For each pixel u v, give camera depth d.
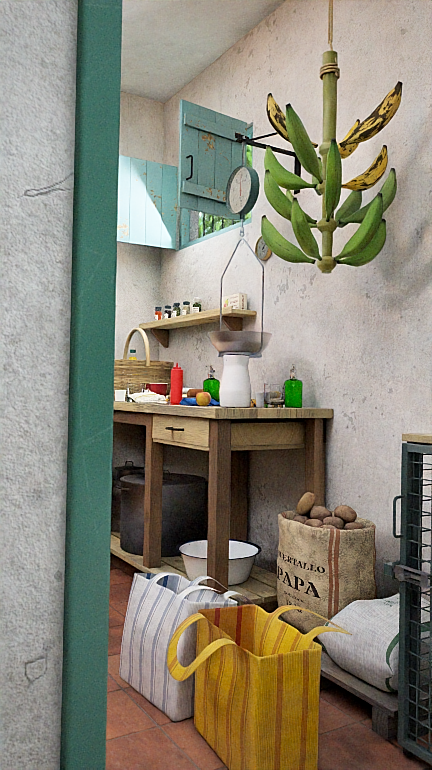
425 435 1.594
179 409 2.526
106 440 0.447
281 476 2.869
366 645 1.825
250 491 3.076
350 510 2.199
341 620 1.932
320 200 2.686
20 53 0.430
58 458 0.442
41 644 0.435
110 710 1.831
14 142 0.428
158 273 3.974
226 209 3.060
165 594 1.949
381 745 1.676
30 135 0.433
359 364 2.463
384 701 1.739
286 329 2.865
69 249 0.447
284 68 2.928
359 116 2.498
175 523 3.006
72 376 0.440
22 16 0.431
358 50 2.512
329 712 1.844
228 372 2.398
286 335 2.863
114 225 0.451
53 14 0.442
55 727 0.440
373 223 1.991
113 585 3.001
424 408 2.188
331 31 2.177
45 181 0.438
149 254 3.943
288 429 2.588
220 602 1.859
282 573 2.255
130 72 3.624
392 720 1.709
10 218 0.426
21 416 0.429
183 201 2.905
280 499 2.871
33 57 0.434
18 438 0.428
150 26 3.163
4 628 0.423
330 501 2.585
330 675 1.898
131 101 3.886
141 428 3.909
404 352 2.271
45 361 0.438
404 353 2.270
